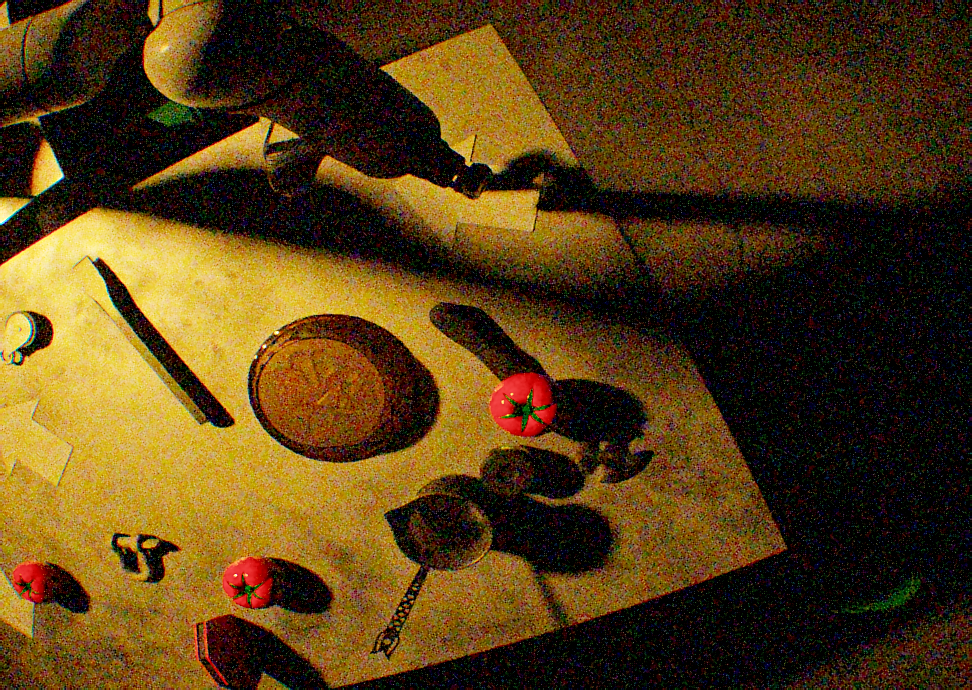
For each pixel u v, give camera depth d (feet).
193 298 2.348
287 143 1.569
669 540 2.265
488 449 2.295
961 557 4.833
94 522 2.463
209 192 2.314
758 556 2.242
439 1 4.876
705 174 4.813
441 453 2.310
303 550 2.384
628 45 4.783
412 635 2.375
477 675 5.264
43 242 2.392
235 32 0.955
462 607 2.349
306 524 2.375
